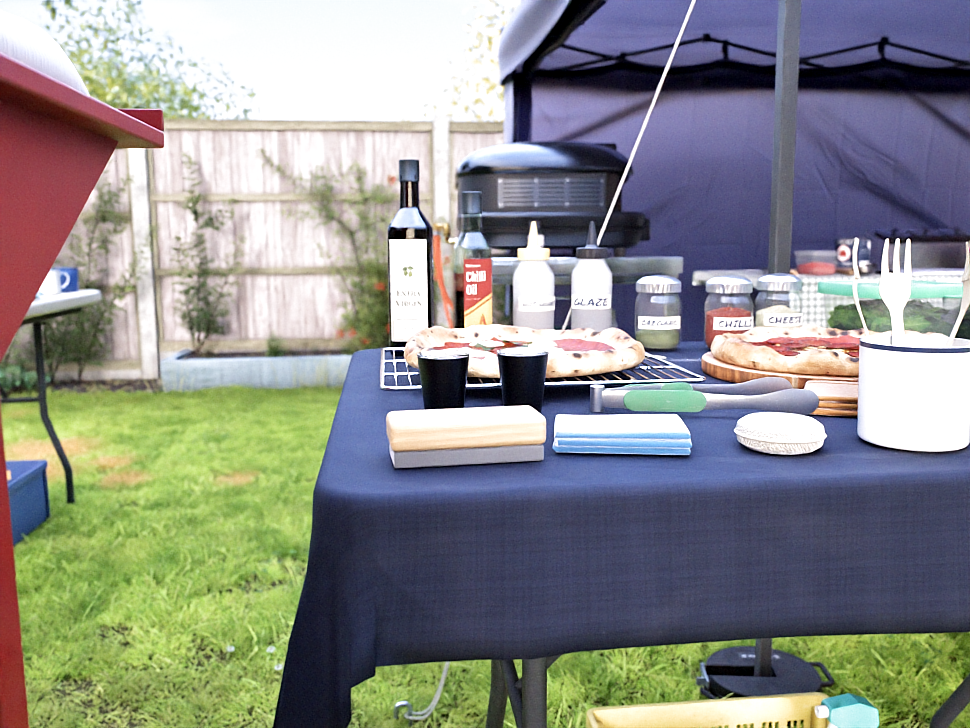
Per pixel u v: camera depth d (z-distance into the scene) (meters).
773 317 1.267
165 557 2.428
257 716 1.651
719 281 1.217
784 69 1.531
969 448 0.663
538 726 0.853
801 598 0.585
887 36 4.579
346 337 5.811
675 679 1.753
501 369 0.786
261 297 5.714
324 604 0.567
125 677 1.792
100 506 2.936
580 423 0.679
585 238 2.582
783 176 1.558
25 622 2.050
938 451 0.644
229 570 2.327
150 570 2.331
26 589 2.219
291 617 2.029
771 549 0.581
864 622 0.590
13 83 0.446
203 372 5.124
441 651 0.554
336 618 0.562
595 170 2.543
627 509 0.568
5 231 0.484
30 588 2.251
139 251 5.329
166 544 2.539
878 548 0.589
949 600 0.594
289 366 5.176
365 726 1.610
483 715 1.652
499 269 2.435
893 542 0.590
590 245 1.251
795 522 0.582
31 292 0.518
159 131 0.736
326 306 5.769
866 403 0.671
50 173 0.552
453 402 0.770
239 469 3.368
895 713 1.634
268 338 5.755
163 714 1.648
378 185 5.450
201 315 5.686
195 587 2.200
